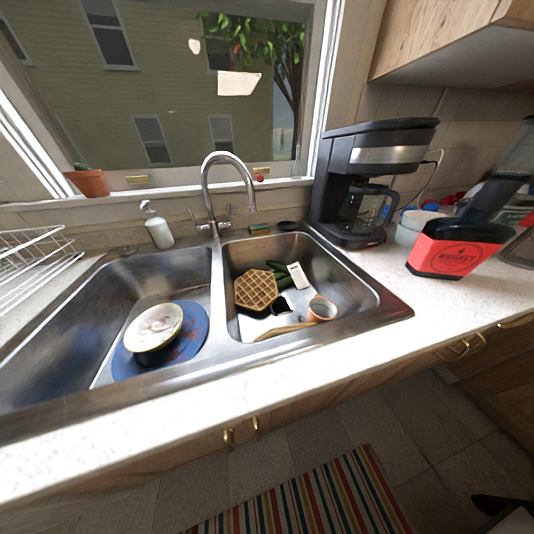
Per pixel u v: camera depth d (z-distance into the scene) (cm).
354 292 42.7
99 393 22.6
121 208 54.9
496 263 43.6
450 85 59.4
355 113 57.9
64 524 60.4
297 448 73.6
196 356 26.3
